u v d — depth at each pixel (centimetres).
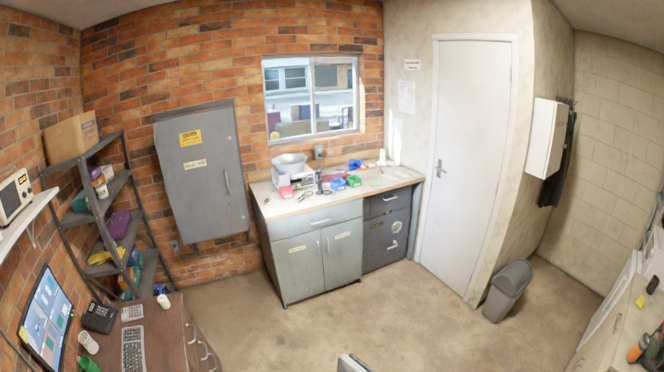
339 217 183.7
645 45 61.2
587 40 123.5
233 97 178.2
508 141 135.3
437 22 156.7
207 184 166.0
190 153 153.3
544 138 114.6
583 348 91.5
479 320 168.6
